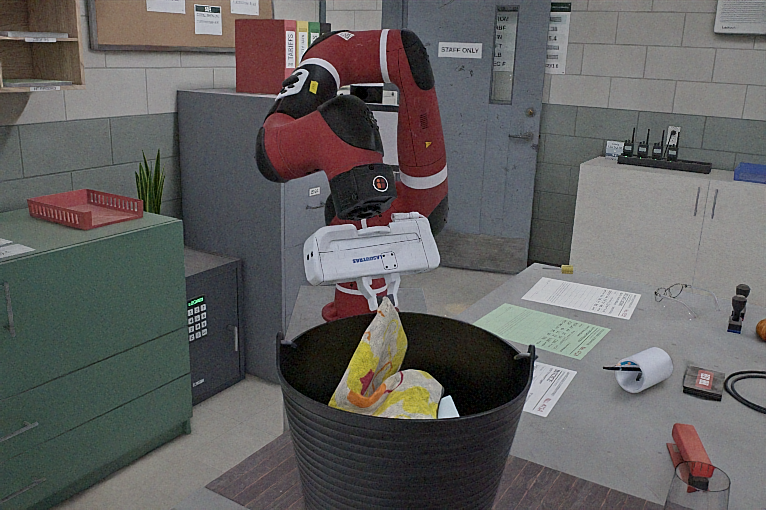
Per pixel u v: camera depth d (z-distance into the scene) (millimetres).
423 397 932
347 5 5328
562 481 1032
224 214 3150
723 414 1248
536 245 4953
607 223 4193
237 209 3099
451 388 1048
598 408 1258
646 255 4111
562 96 4612
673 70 4211
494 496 896
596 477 1048
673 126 4285
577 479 1037
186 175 3225
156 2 2928
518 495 995
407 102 1365
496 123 4693
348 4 5321
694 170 4032
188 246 3244
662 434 1175
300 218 3090
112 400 2382
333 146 975
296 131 1006
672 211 3975
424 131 1406
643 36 4258
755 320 1718
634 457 1104
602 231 4220
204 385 3026
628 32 4299
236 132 2997
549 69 4614
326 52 1296
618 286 1944
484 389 1006
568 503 980
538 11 4426
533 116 4610
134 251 2353
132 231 2341
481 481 830
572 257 4360
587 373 1397
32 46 2498
